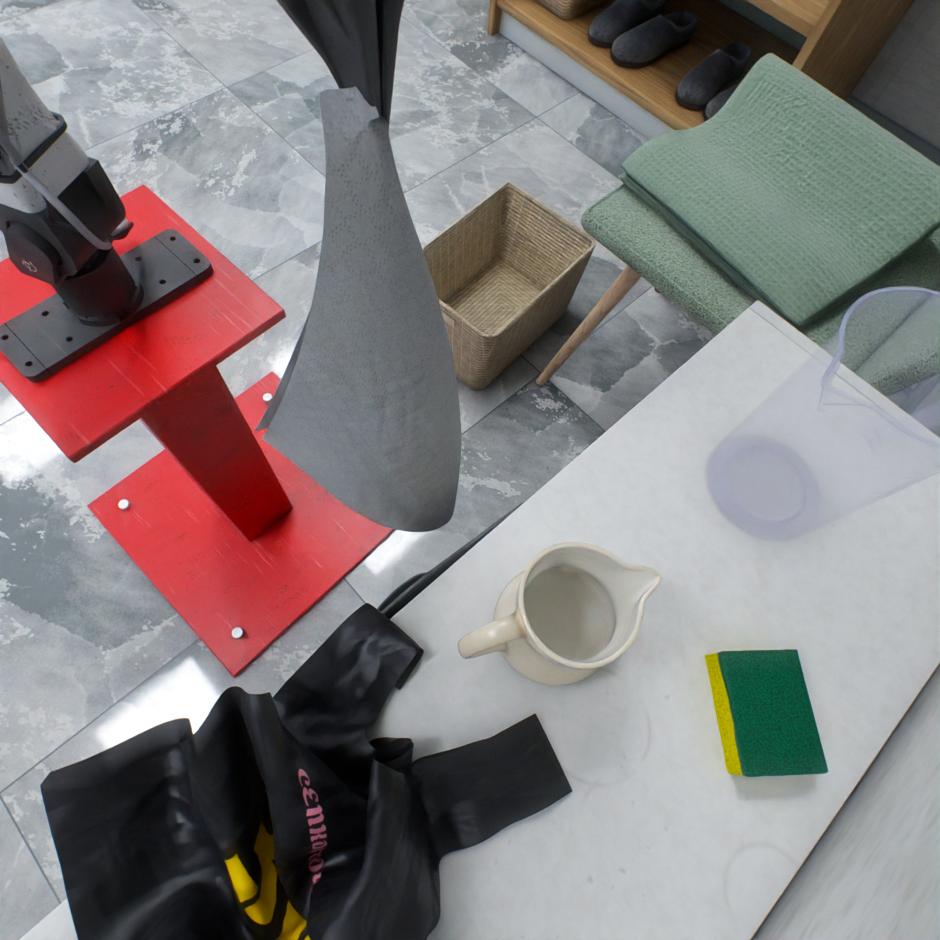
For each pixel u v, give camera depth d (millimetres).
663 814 378
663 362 1278
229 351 551
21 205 399
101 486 1081
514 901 354
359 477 431
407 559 1061
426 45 1683
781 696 390
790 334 548
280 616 994
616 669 414
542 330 1257
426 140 1520
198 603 994
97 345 537
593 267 1378
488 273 1342
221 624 983
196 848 353
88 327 534
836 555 460
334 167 232
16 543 1029
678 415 504
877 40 1415
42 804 873
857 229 772
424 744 386
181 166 1426
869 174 771
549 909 353
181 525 1048
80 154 417
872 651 430
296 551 1042
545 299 1109
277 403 406
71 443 498
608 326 1309
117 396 519
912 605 447
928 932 280
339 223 254
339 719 384
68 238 429
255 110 1525
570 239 1177
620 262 1389
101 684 945
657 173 811
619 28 1537
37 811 869
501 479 1138
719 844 373
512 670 409
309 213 1390
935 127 1509
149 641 976
